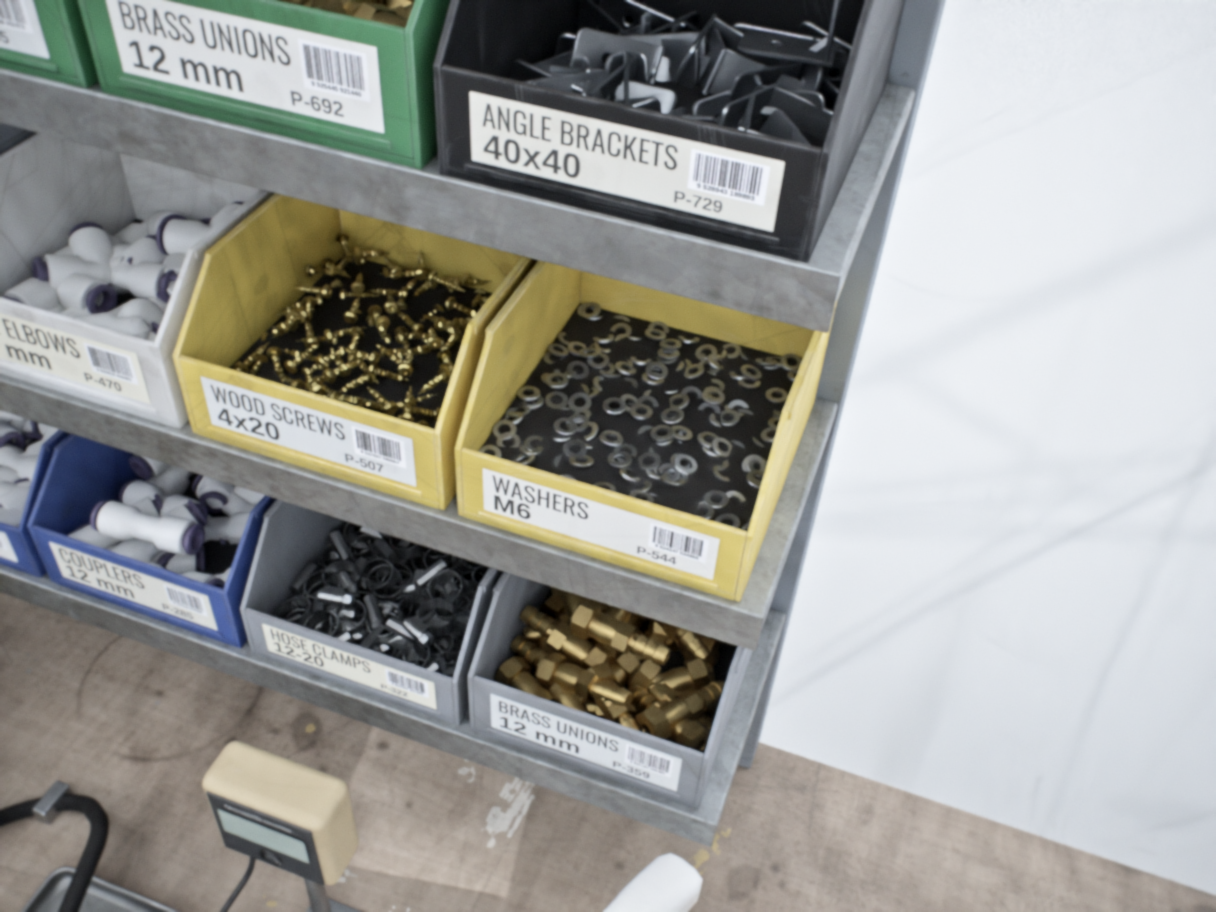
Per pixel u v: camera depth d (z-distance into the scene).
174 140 0.463
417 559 0.780
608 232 0.419
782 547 0.564
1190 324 0.945
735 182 0.397
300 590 0.743
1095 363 0.998
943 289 1.002
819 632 1.345
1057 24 0.836
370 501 0.571
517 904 0.822
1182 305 0.937
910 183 0.952
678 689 0.706
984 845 0.878
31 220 0.653
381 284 0.673
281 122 0.446
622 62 0.486
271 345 0.625
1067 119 0.876
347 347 0.605
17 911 0.797
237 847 0.681
